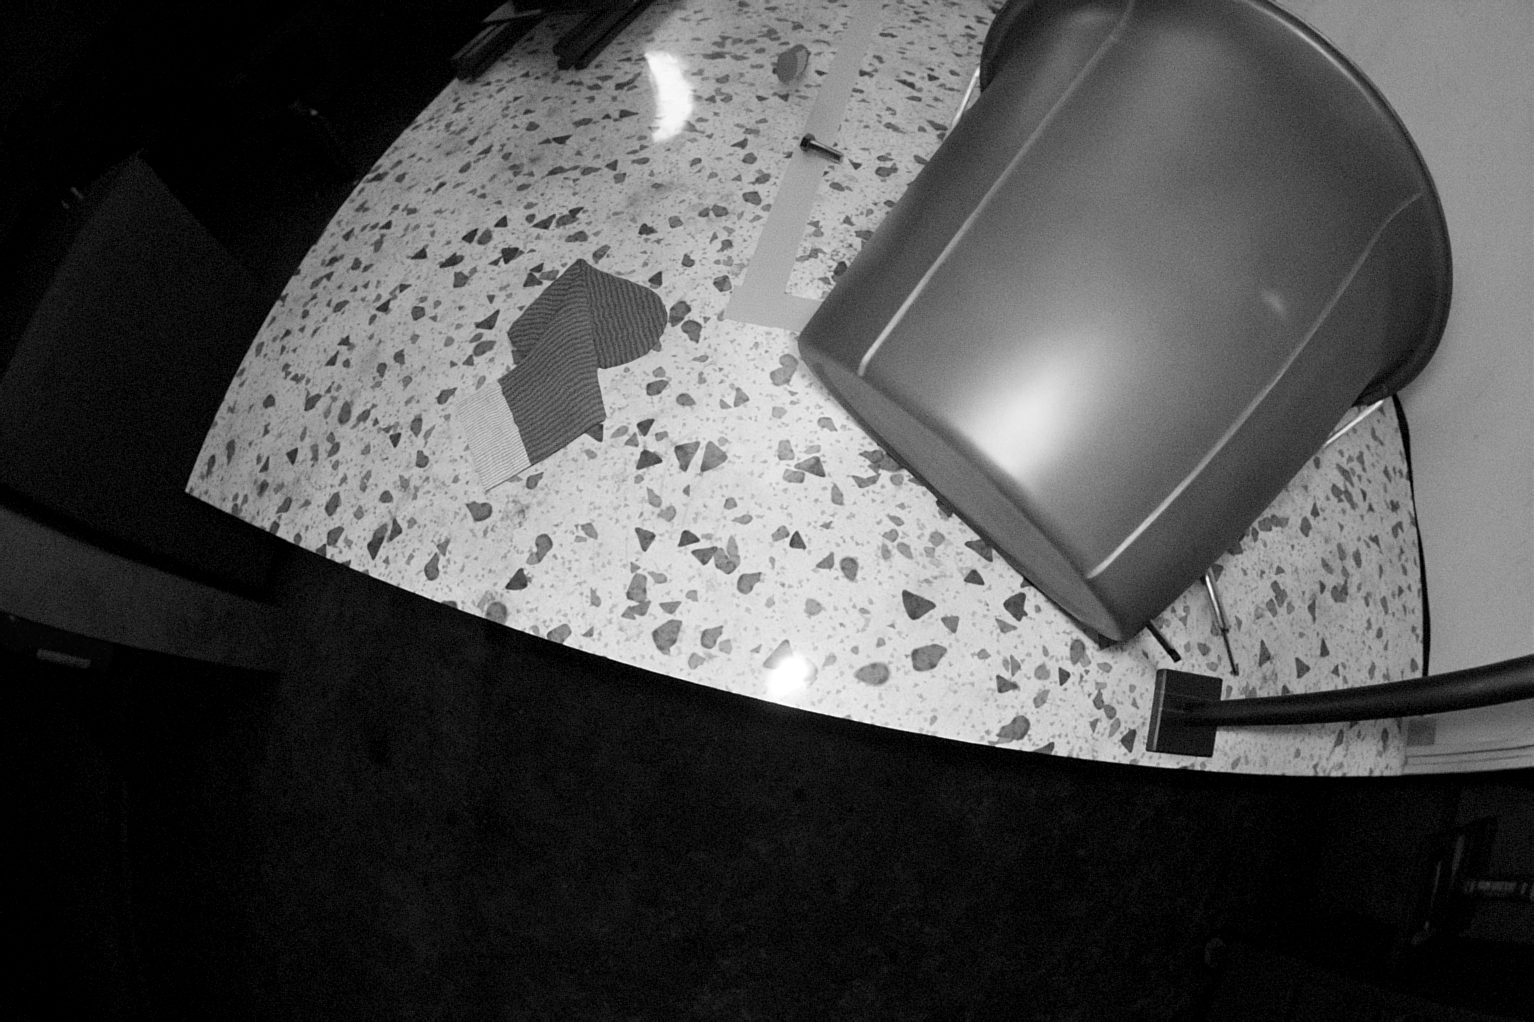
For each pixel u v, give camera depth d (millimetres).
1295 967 542
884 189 478
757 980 890
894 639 358
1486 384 286
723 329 425
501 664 1072
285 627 1039
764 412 404
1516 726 188
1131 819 980
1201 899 905
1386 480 401
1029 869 957
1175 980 842
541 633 356
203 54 1604
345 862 915
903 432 266
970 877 957
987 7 643
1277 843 930
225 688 1015
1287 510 388
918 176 233
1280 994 536
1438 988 224
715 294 436
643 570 370
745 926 927
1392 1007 276
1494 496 271
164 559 838
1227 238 141
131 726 942
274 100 1469
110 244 412
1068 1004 848
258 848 894
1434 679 133
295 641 1066
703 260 447
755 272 443
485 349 422
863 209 468
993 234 176
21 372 296
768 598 365
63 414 410
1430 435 381
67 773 830
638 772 1017
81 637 564
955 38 592
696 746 1036
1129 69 151
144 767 909
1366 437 416
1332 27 386
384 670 1057
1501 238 214
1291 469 180
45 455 382
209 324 709
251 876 866
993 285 173
